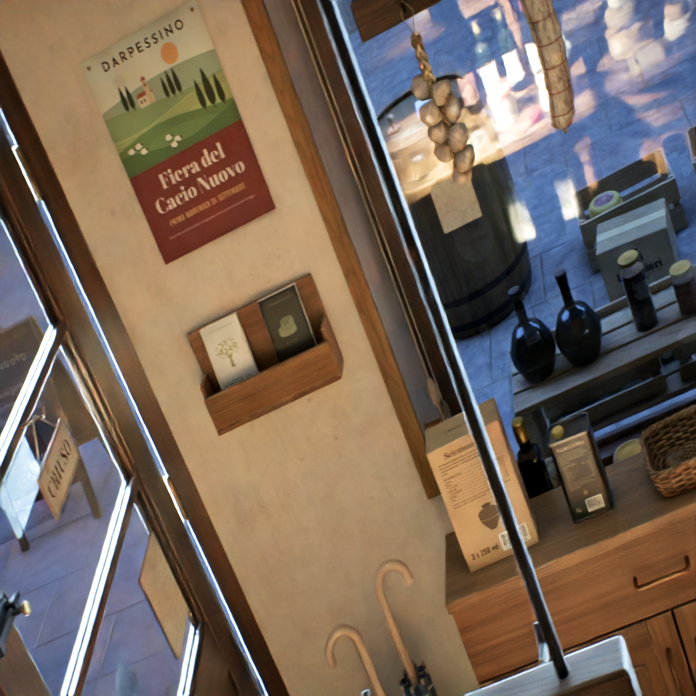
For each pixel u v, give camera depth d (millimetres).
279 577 3349
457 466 2811
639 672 2920
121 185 2967
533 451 3034
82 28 2834
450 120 2808
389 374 3080
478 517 2857
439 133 2792
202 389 3079
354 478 3218
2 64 2879
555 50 2709
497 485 1102
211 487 3260
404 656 3144
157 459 6284
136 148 2924
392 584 3331
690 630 2864
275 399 3063
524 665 2942
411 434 3137
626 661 1158
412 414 3116
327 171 2920
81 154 2946
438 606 3346
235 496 3265
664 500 2778
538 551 2855
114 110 2895
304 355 3013
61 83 2885
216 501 3275
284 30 2887
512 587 2841
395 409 3115
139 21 2818
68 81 2882
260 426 3182
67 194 2986
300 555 3318
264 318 3035
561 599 2858
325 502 3252
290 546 3310
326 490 3238
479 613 2889
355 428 3164
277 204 2956
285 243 2991
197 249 3014
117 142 2923
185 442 3216
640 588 2788
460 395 1072
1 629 2306
